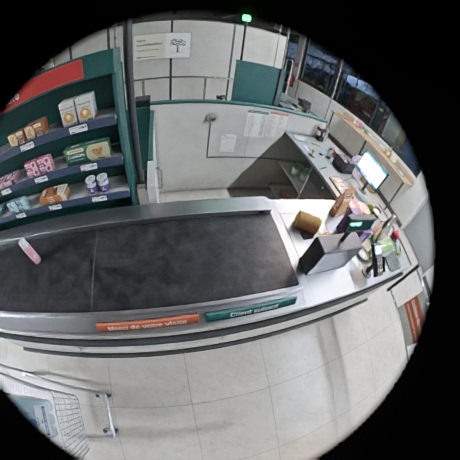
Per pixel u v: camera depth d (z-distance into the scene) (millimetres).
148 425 1148
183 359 1465
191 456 1014
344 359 1430
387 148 2319
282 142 1958
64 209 1105
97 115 648
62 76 415
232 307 827
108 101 665
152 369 1404
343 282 904
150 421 1170
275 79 1407
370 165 1223
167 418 1197
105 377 1324
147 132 1792
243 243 994
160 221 1038
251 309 796
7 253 877
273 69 1314
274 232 1042
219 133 1824
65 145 775
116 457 934
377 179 1179
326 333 1582
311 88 3836
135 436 1080
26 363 1236
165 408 1242
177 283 871
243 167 2217
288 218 1101
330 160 1633
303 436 1065
